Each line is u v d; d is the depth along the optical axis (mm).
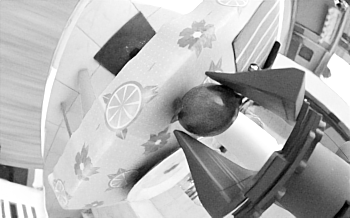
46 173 716
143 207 1192
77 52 569
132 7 623
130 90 119
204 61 131
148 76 117
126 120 109
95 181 124
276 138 1140
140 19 698
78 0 86
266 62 295
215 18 117
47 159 690
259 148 173
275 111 90
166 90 119
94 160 107
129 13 637
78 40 536
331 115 526
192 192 355
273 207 805
